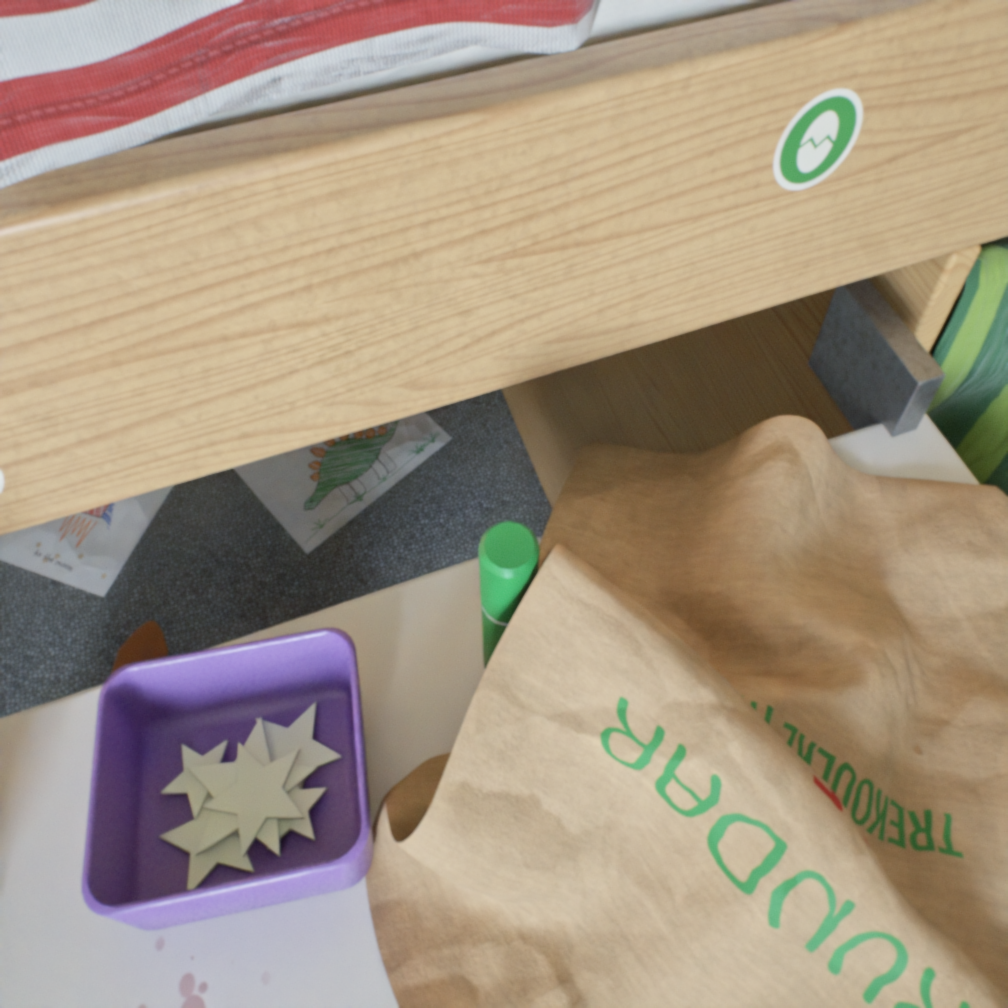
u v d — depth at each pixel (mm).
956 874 311
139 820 332
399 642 379
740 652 361
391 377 347
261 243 283
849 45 310
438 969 305
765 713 317
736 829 273
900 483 420
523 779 288
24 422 301
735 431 682
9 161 225
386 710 362
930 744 344
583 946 303
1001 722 348
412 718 360
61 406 302
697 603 377
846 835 269
